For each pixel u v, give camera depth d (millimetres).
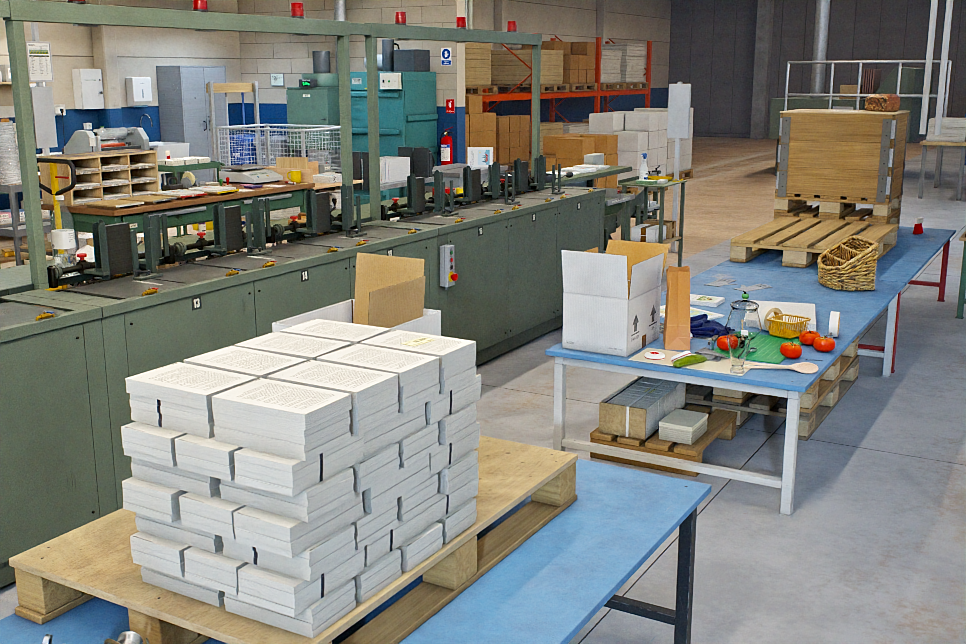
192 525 2014
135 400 2078
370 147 5840
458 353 2297
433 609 2298
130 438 2051
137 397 2074
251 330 4416
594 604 2349
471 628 2248
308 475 1898
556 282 6935
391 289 2779
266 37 14162
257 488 1950
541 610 2323
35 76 8616
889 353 5985
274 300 4521
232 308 4302
